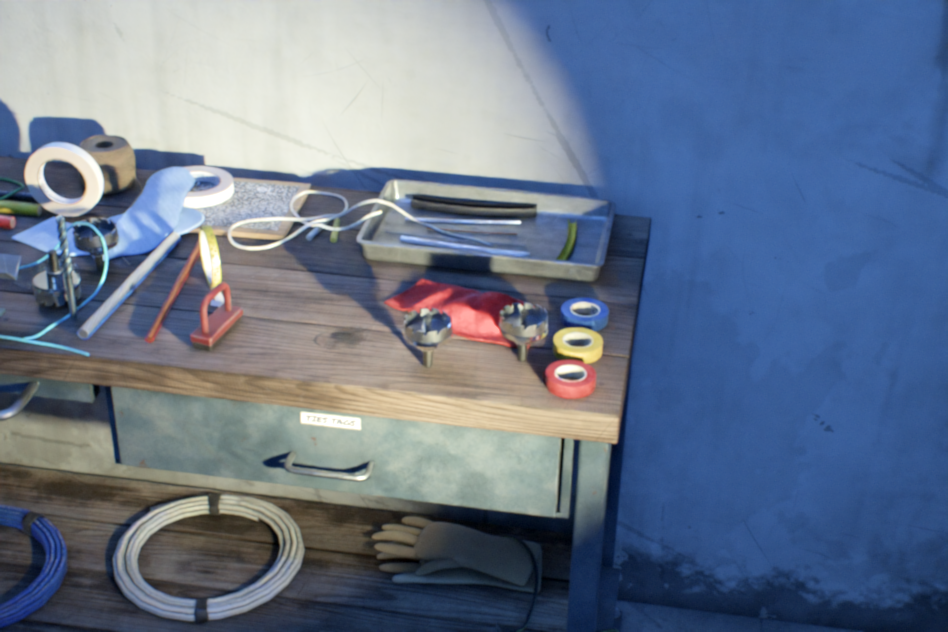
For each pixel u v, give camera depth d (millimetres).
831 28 2154
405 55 2286
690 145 2286
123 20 2334
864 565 2654
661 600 2775
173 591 2487
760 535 2657
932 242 2304
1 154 2501
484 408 1855
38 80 2415
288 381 1884
